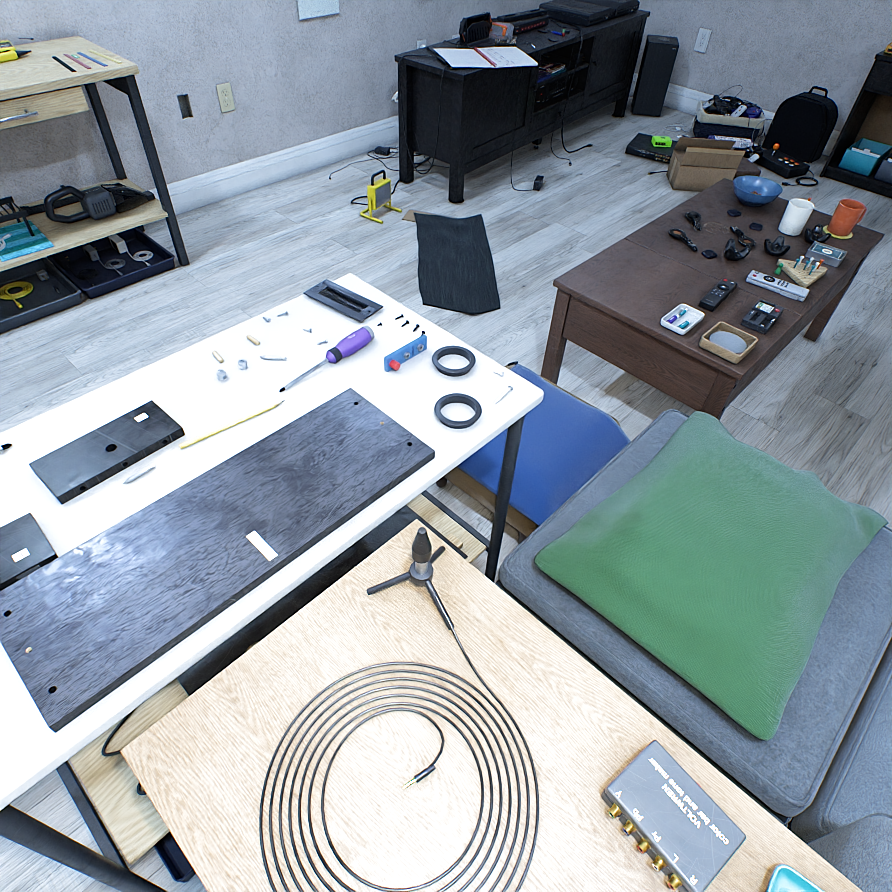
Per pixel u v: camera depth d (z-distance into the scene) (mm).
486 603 721
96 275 2510
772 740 944
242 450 865
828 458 1960
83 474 823
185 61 2594
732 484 1153
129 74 2062
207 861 536
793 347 2369
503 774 594
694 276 1856
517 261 2733
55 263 2474
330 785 581
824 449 1988
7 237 2217
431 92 2874
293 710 628
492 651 680
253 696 636
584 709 640
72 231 2282
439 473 883
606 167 3501
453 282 2581
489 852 547
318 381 997
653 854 543
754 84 3858
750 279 1834
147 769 584
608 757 609
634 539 1079
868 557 1185
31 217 2342
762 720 915
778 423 2065
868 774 924
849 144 3585
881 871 677
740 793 591
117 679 637
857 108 3294
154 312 2355
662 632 1002
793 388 2197
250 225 2860
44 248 2184
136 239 2722
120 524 769
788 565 1038
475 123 2920
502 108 3030
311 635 684
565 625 1079
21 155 2353
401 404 968
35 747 603
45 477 816
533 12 3233
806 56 3603
